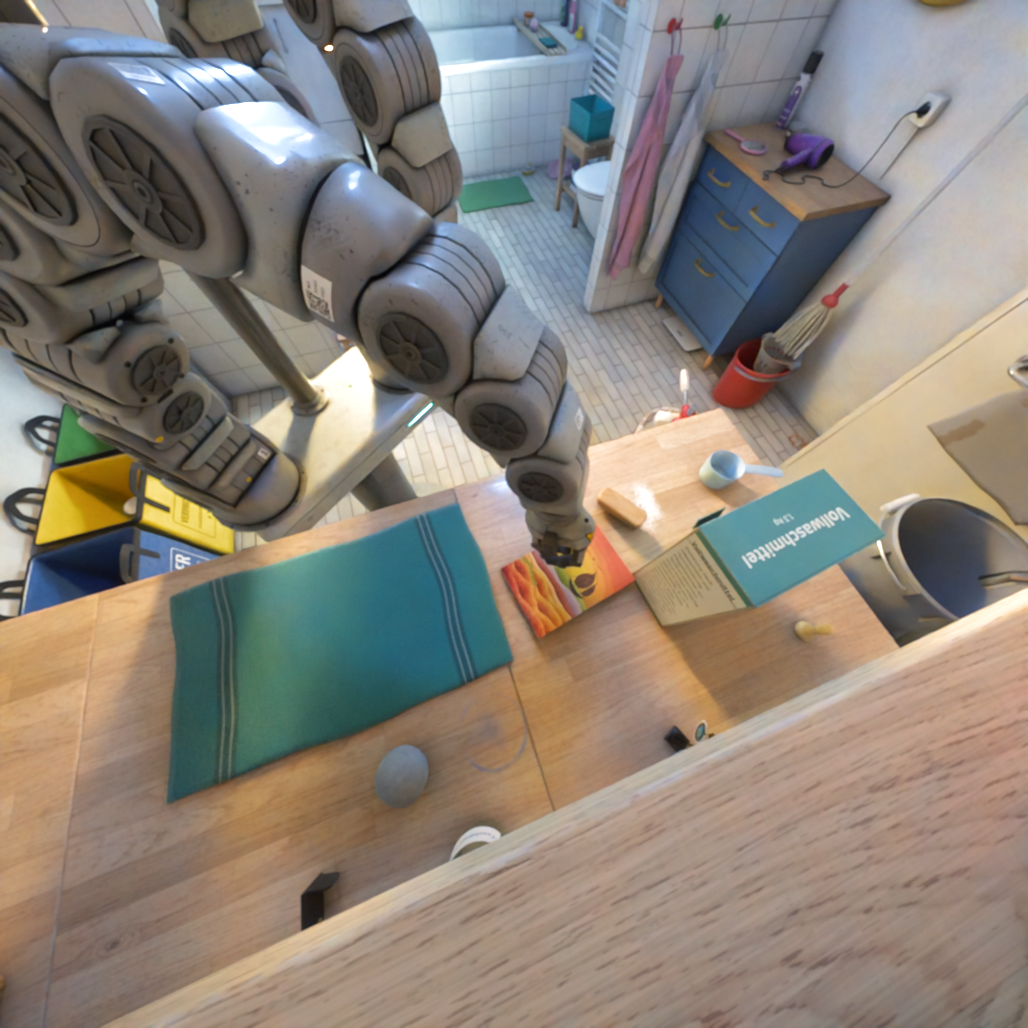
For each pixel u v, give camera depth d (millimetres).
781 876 131
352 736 483
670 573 460
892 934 126
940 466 807
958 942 125
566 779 468
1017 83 1009
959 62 1090
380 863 429
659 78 1317
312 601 553
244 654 519
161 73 154
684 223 1774
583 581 560
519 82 2465
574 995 118
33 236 201
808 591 582
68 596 1105
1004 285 1137
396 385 768
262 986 117
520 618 553
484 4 2549
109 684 502
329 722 484
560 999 117
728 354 2070
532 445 256
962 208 1170
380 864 429
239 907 410
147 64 153
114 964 389
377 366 726
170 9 387
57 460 1192
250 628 534
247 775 462
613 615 558
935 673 162
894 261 1365
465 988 118
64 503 1173
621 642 542
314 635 532
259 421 741
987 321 678
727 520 373
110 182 167
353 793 457
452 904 126
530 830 144
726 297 1684
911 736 151
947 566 730
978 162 1112
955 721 154
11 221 194
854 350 1577
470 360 210
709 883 130
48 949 393
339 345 1848
